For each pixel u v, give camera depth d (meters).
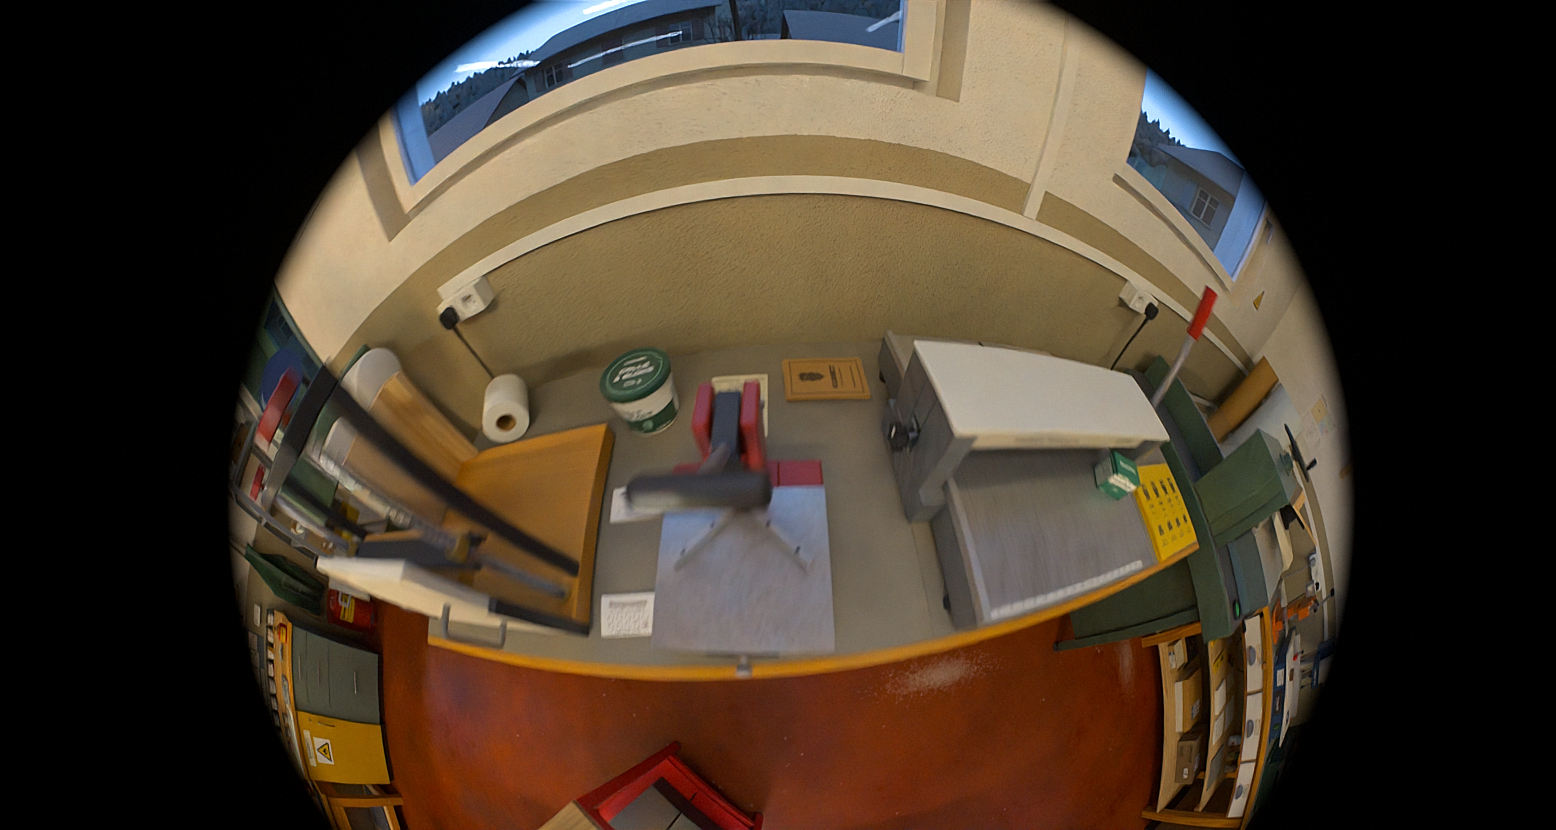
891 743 1.020
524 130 0.188
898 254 0.511
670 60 0.160
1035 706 1.030
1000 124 0.228
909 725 1.049
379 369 0.272
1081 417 0.315
